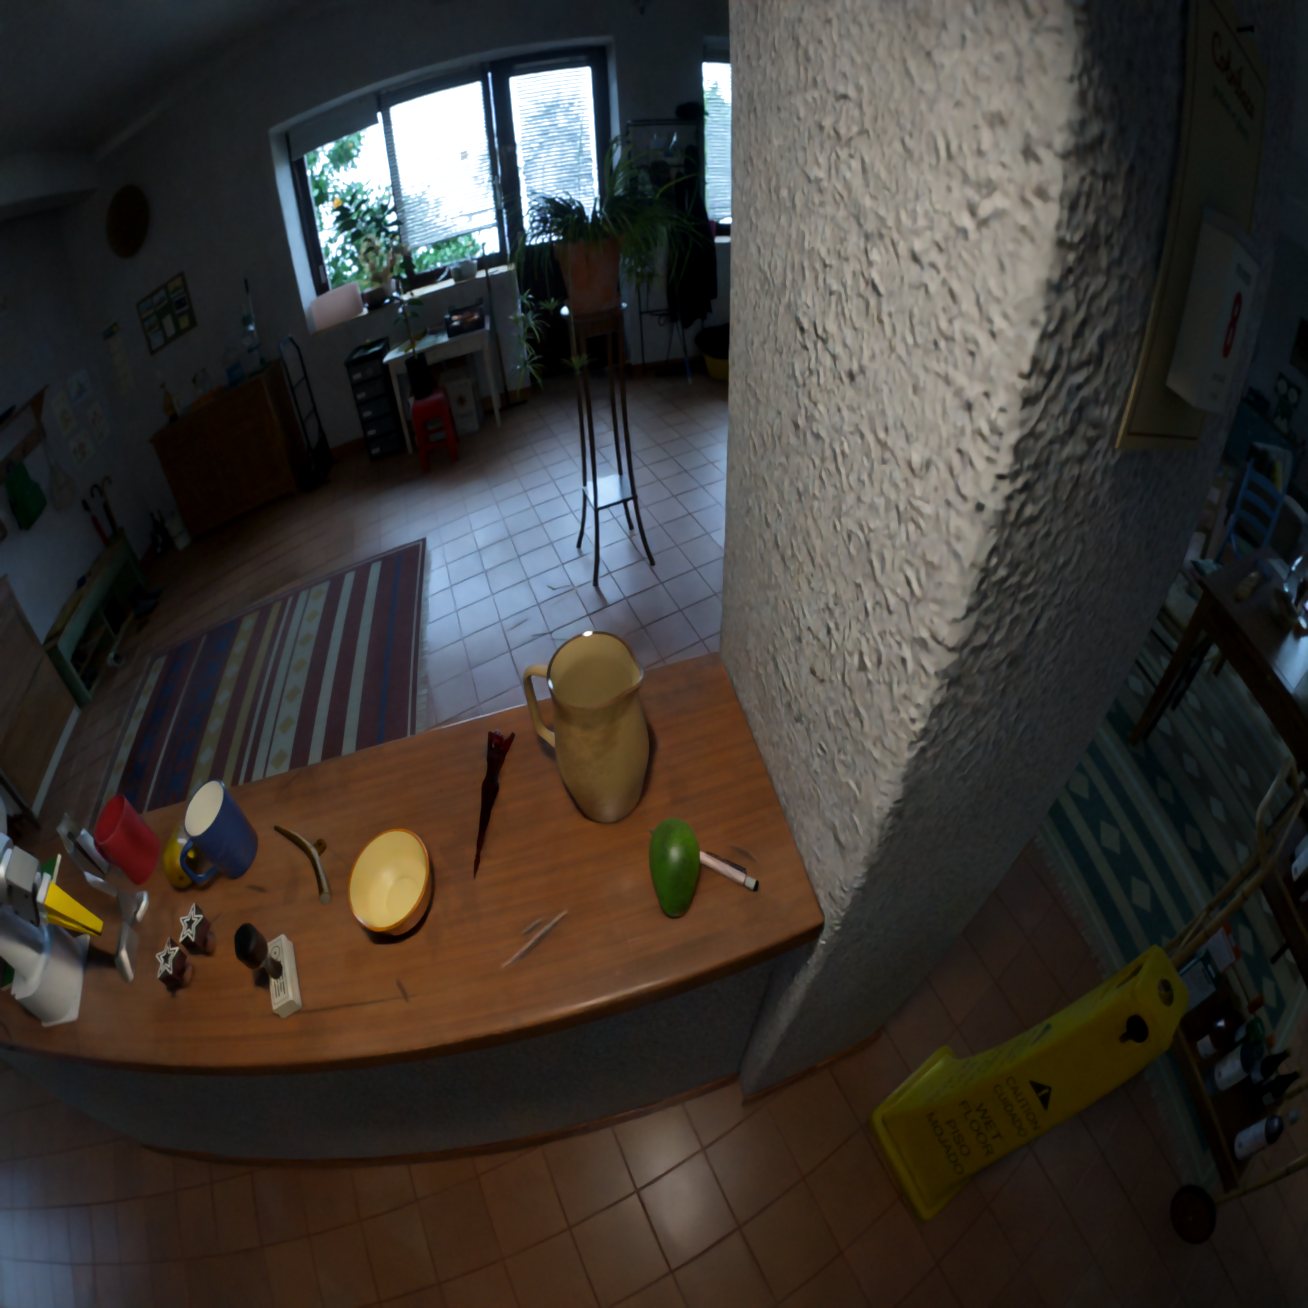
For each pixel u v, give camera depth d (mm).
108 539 2804
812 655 484
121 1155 884
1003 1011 1263
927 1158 965
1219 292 148
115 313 2381
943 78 168
